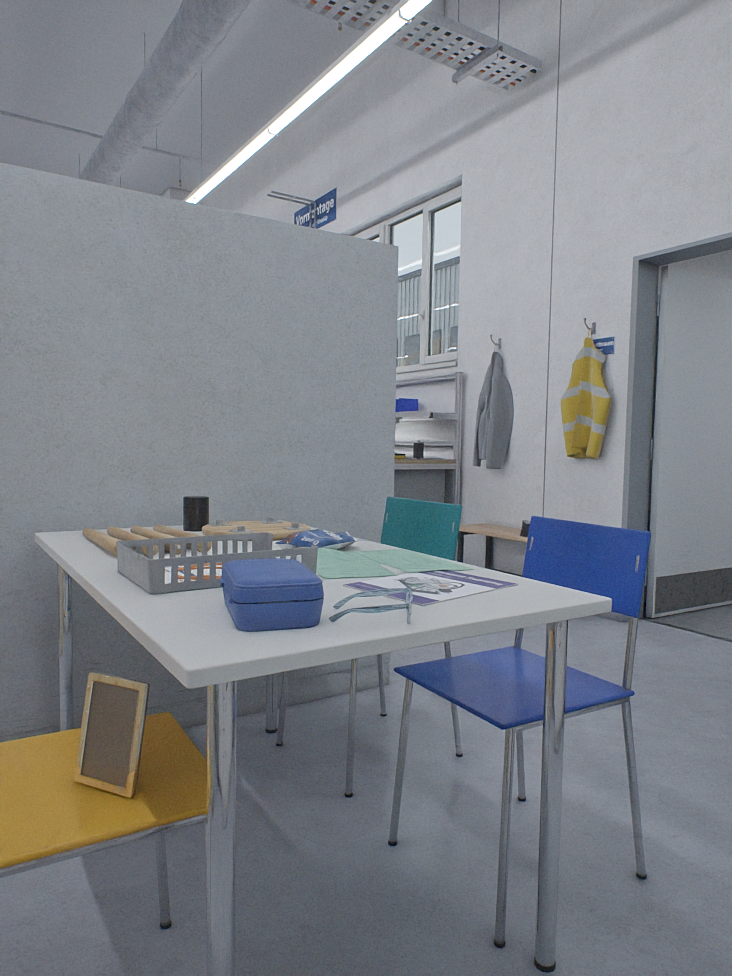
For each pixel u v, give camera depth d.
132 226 2.186
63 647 1.980
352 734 1.951
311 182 6.976
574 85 4.161
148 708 2.321
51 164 8.751
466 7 4.959
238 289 2.392
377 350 2.722
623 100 3.874
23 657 2.096
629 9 3.829
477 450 4.787
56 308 2.082
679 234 3.606
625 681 1.563
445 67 5.171
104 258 2.147
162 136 7.886
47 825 0.974
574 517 4.233
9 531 2.052
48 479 2.101
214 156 8.416
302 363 2.546
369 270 2.678
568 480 4.266
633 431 3.888
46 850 0.918
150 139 7.971
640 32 3.774
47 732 2.151
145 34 5.905
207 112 7.290
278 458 2.518
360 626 1.039
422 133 5.424
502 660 1.758
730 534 4.394
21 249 2.020
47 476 2.099
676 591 4.141
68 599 1.979
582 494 4.177
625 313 3.894
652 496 4.020
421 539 2.292
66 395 2.113
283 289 2.485
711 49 3.440
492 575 1.466
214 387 2.368
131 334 2.206
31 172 2.021
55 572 2.130
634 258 3.835
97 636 2.211
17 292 2.022
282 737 2.271
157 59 5.089
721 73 3.400
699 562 4.243
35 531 2.091
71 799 1.045
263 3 5.459
